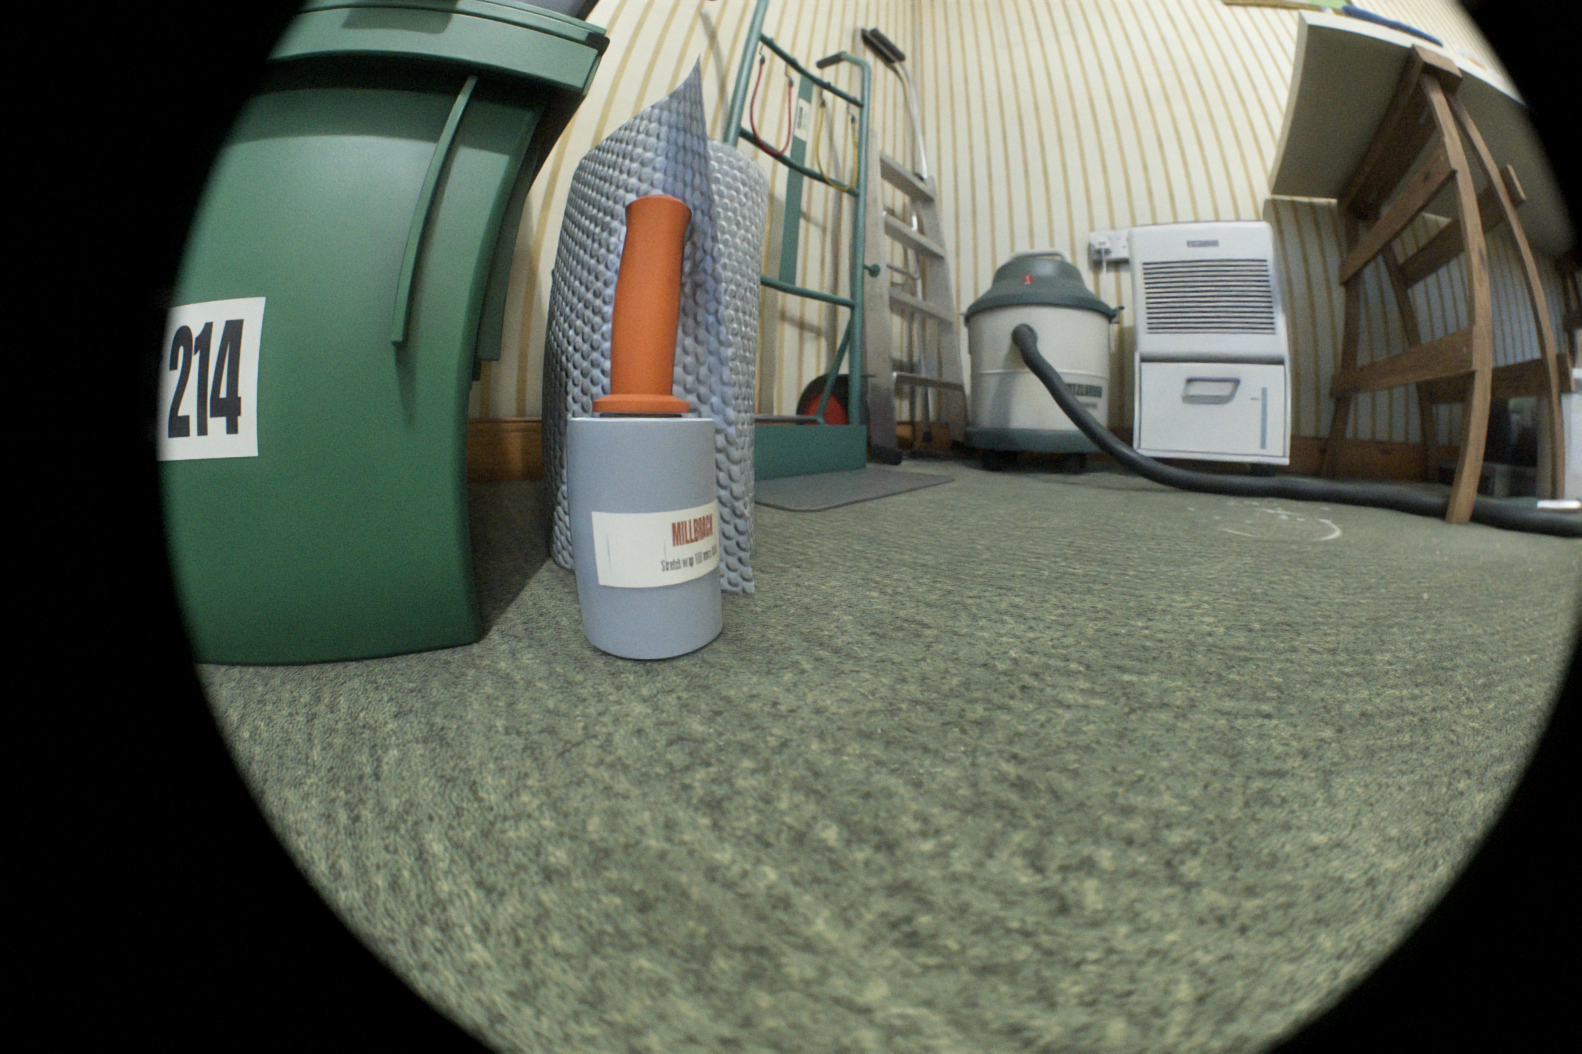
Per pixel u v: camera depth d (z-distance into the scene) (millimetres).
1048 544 361
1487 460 328
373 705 63
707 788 94
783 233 730
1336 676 104
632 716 120
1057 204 1201
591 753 95
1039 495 615
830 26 1044
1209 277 685
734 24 772
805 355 1104
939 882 67
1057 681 155
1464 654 56
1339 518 356
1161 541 351
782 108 952
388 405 99
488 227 124
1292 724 90
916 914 58
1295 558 257
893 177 1195
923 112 1454
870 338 1040
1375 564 200
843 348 893
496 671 119
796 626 208
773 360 1020
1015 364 863
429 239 102
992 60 1266
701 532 176
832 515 471
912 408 1527
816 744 121
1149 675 149
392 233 87
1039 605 235
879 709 142
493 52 85
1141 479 786
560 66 114
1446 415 506
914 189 1261
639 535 154
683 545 166
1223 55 776
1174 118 939
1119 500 565
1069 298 812
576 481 153
